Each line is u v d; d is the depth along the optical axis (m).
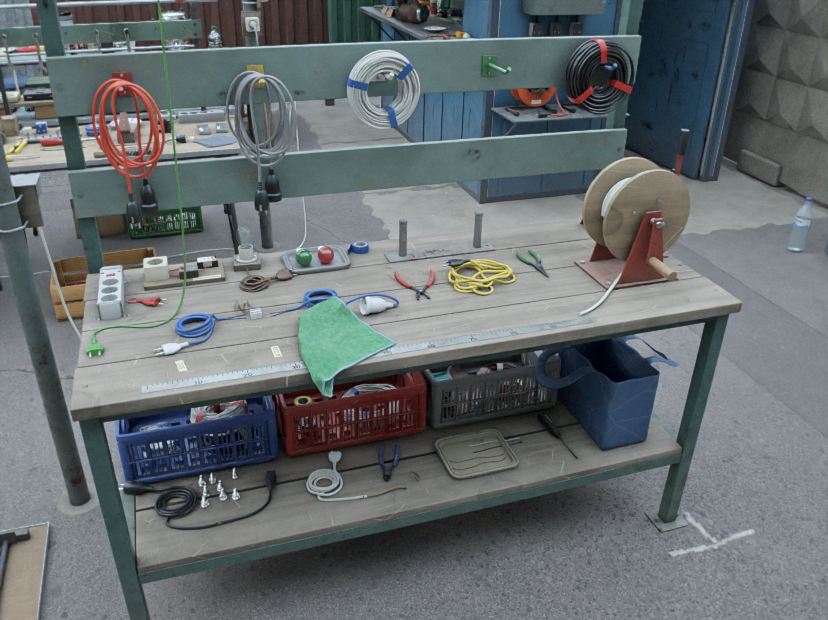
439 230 4.222
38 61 3.167
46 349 1.993
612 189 1.893
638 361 2.108
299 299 1.811
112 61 1.683
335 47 1.828
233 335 1.655
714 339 1.915
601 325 1.728
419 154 2.033
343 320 1.697
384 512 1.846
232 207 3.258
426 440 2.099
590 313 1.777
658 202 1.838
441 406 2.103
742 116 5.244
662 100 5.249
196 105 1.788
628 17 2.060
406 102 1.863
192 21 3.272
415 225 4.281
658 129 5.342
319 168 1.962
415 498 1.892
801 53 4.641
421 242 2.129
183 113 3.401
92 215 1.831
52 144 3.043
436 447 2.053
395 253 2.047
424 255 2.039
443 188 4.850
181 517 1.814
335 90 1.878
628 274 1.897
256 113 3.602
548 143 2.143
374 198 4.659
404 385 2.243
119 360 1.556
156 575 1.698
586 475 2.010
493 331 1.693
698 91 4.910
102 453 1.500
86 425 1.459
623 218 1.831
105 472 1.523
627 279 1.904
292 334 1.664
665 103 5.226
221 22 6.156
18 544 2.082
